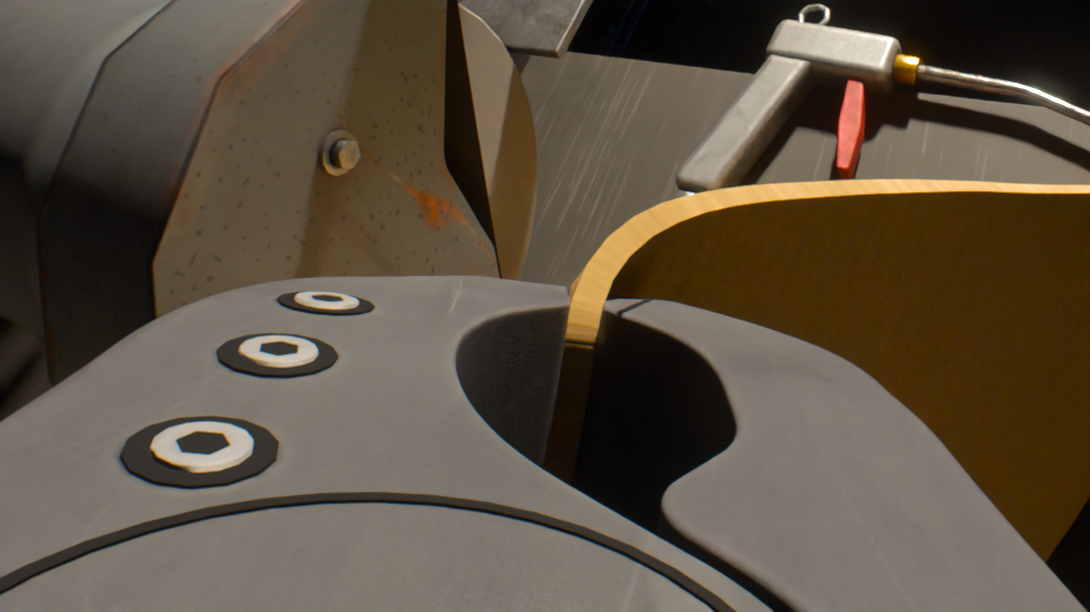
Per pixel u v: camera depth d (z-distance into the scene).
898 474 0.061
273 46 0.206
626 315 0.099
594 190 0.462
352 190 0.232
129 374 0.054
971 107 0.439
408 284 0.096
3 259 0.245
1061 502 0.255
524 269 0.441
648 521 0.087
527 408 0.095
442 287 0.099
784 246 0.152
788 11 1.768
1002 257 0.194
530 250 0.447
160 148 0.193
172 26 0.218
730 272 0.147
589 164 0.474
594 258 0.115
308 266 0.220
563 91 0.514
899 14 1.698
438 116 0.262
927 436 0.068
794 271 0.159
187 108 0.195
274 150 0.208
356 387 0.059
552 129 0.497
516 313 0.089
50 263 0.197
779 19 1.760
